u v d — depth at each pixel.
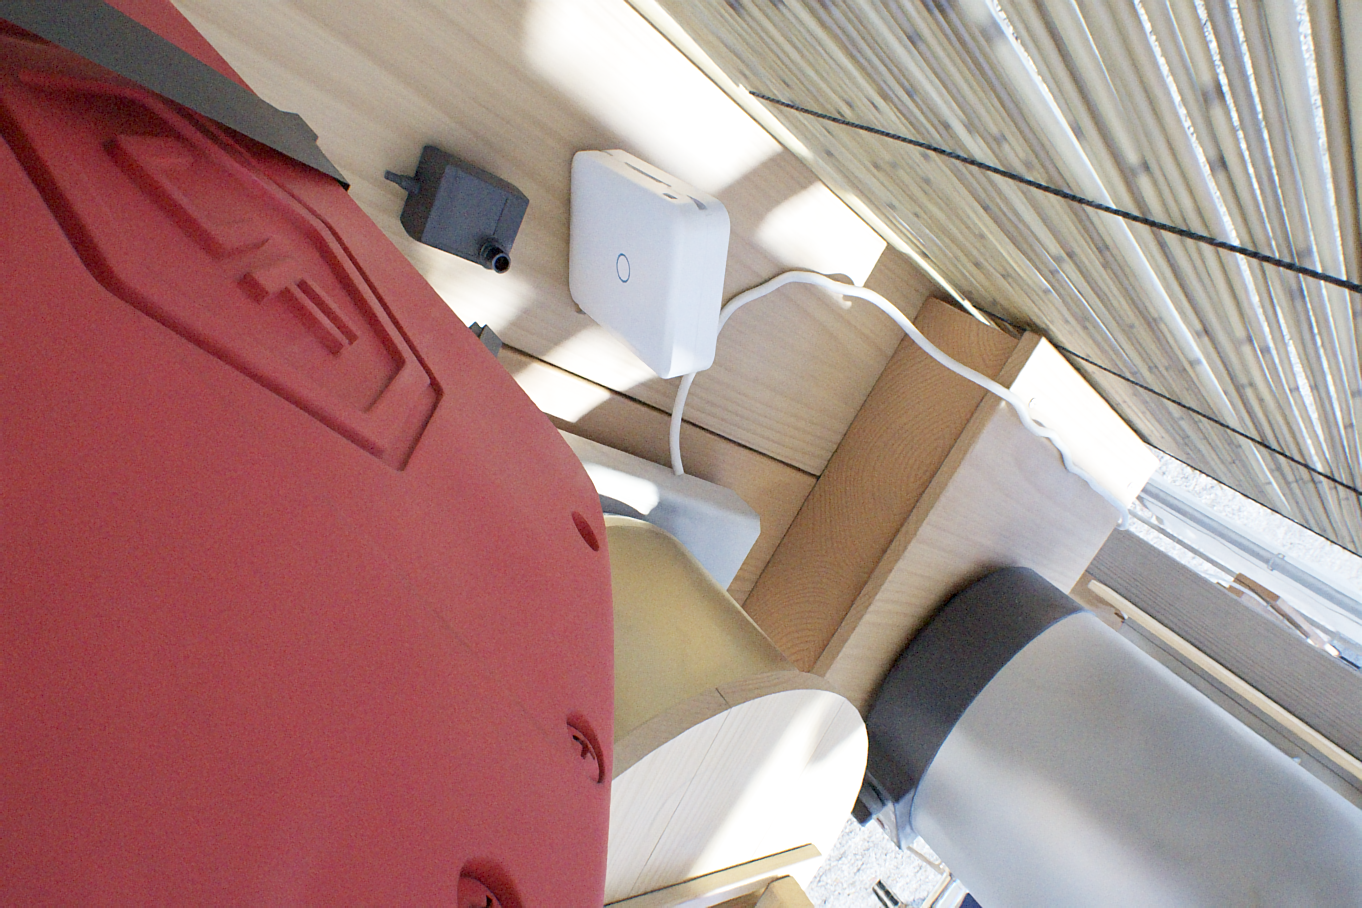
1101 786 0.513
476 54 0.346
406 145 0.347
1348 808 0.494
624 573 0.373
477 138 0.363
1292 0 0.140
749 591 0.668
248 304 0.056
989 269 0.474
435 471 0.063
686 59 0.404
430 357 0.080
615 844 0.301
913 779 0.604
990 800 0.552
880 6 0.238
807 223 0.505
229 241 0.057
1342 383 0.307
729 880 0.363
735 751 0.320
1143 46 0.176
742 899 0.390
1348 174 0.177
